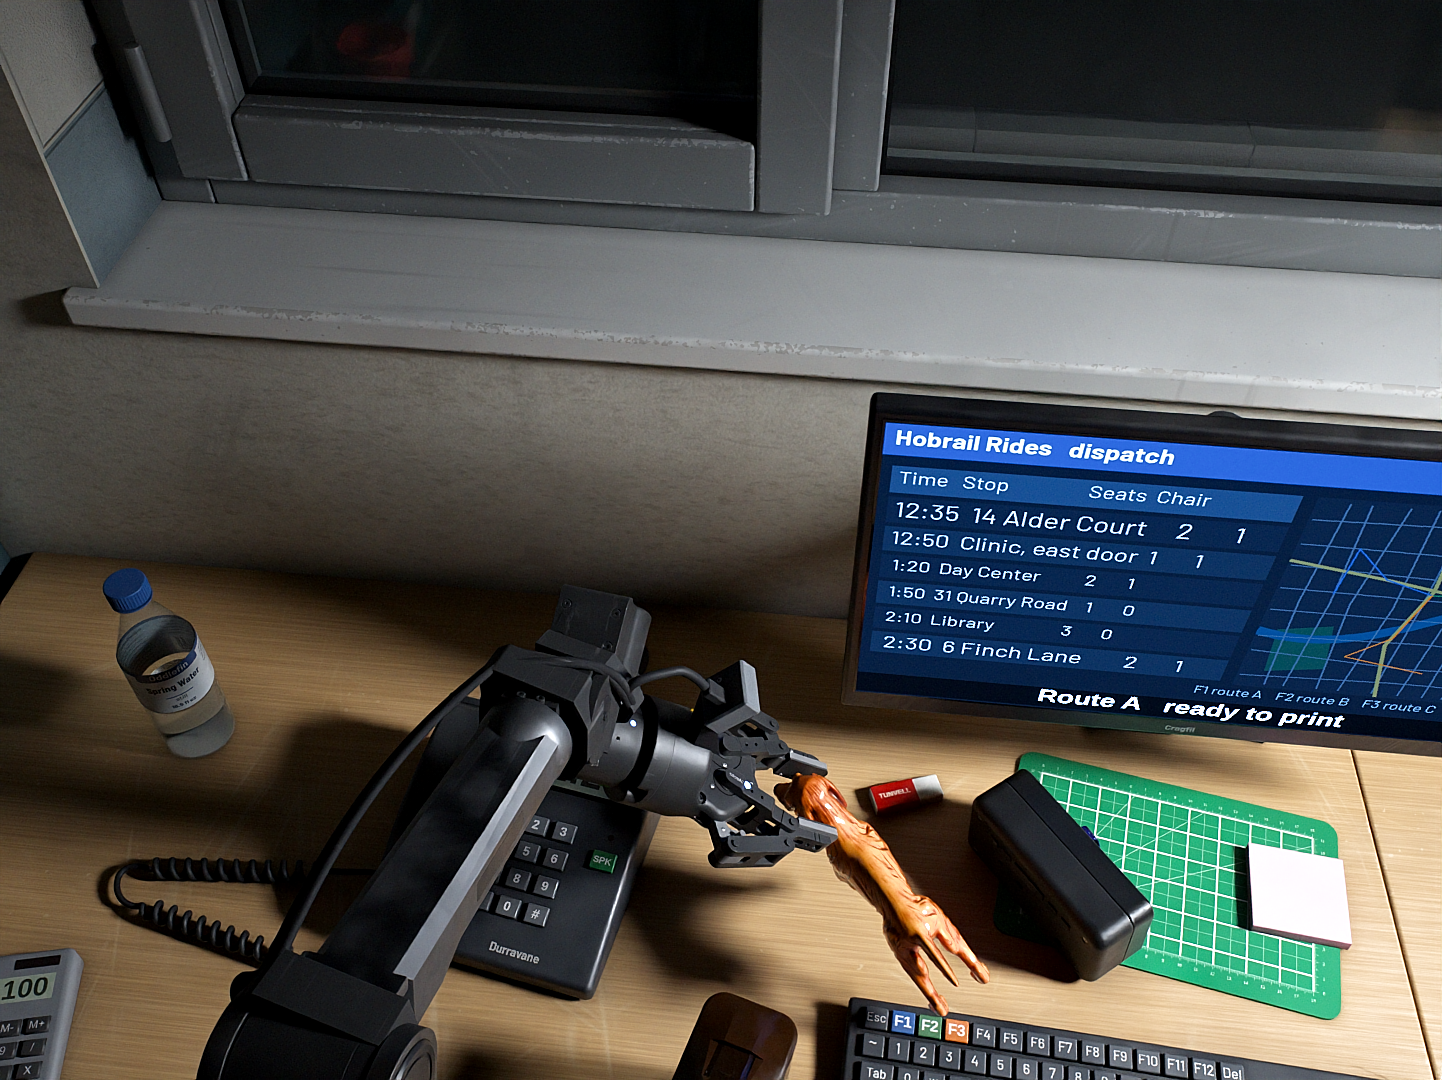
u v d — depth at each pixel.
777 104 0.999
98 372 1.139
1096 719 1.016
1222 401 1.006
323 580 1.307
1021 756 1.163
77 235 1.035
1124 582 0.898
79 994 1.017
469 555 1.264
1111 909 0.974
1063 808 1.033
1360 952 1.037
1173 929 1.048
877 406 0.811
